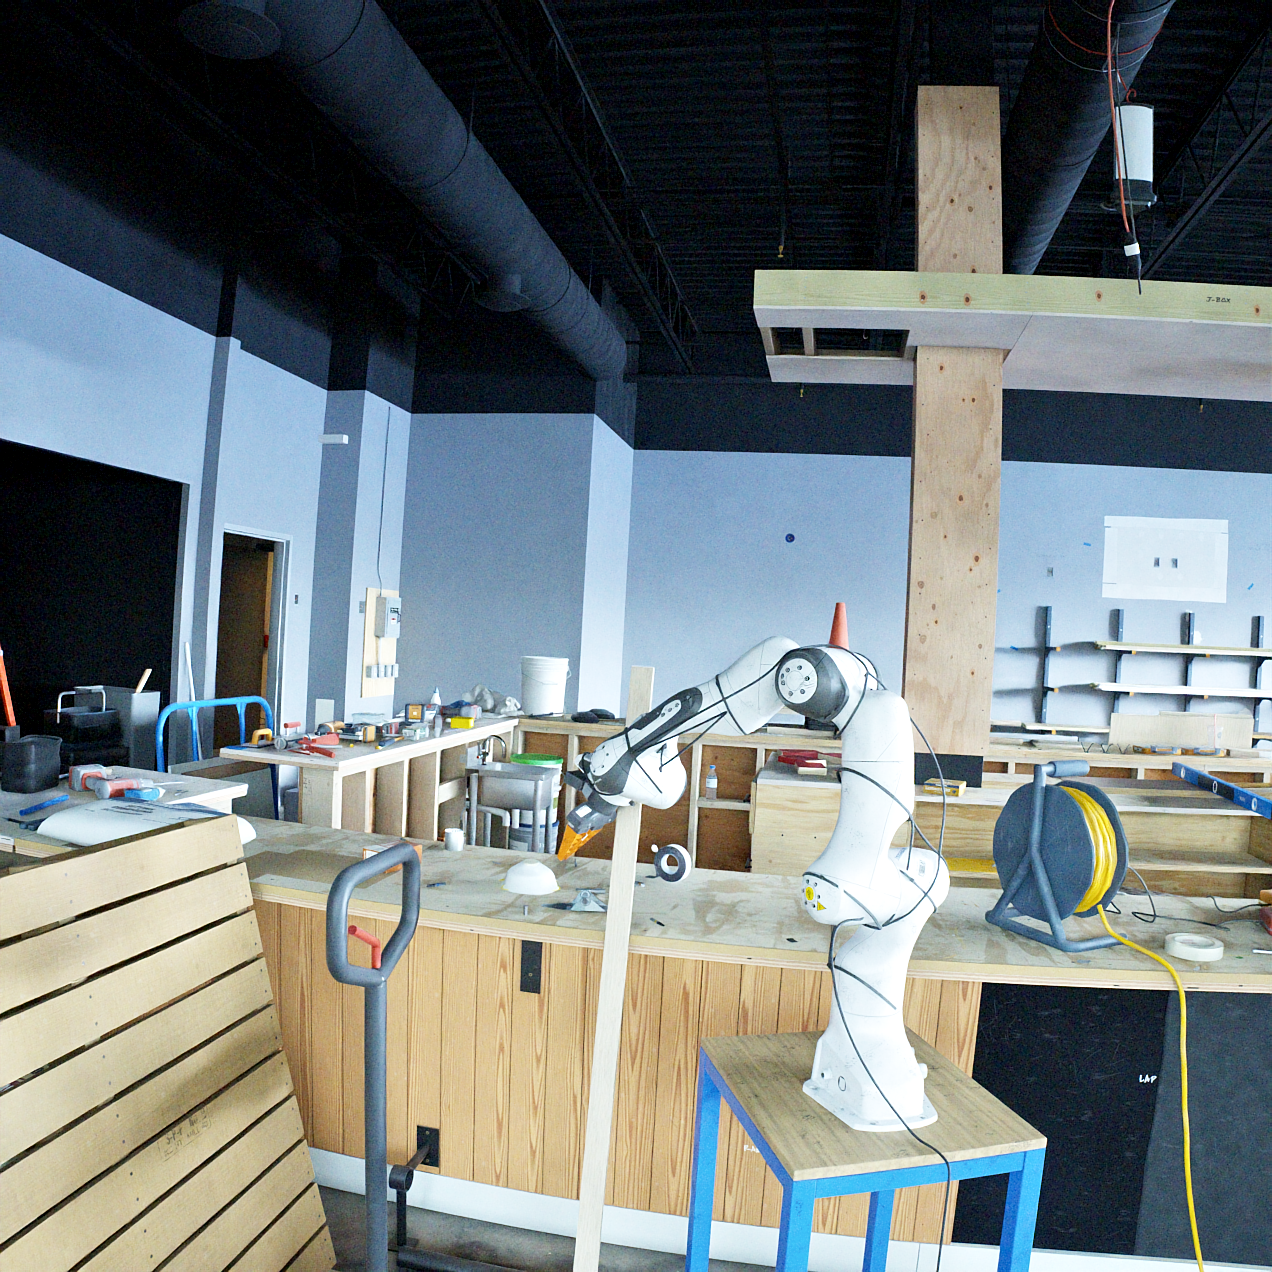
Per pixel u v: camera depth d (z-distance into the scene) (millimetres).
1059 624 9285
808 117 5519
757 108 5526
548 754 6209
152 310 5691
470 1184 2314
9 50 4356
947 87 3981
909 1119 1353
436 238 7674
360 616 8016
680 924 1955
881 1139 1310
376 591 8245
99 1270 1302
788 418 9829
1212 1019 2026
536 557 8502
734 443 9919
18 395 4684
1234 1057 2011
